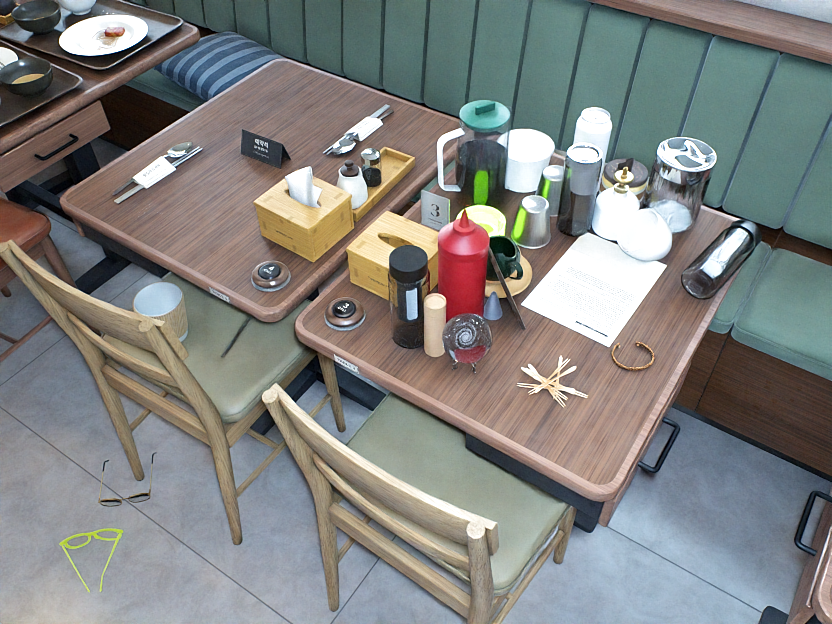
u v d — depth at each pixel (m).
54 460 1.943
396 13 2.075
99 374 1.630
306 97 1.768
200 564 1.744
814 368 1.587
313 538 1.784
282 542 1.778
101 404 2.064
